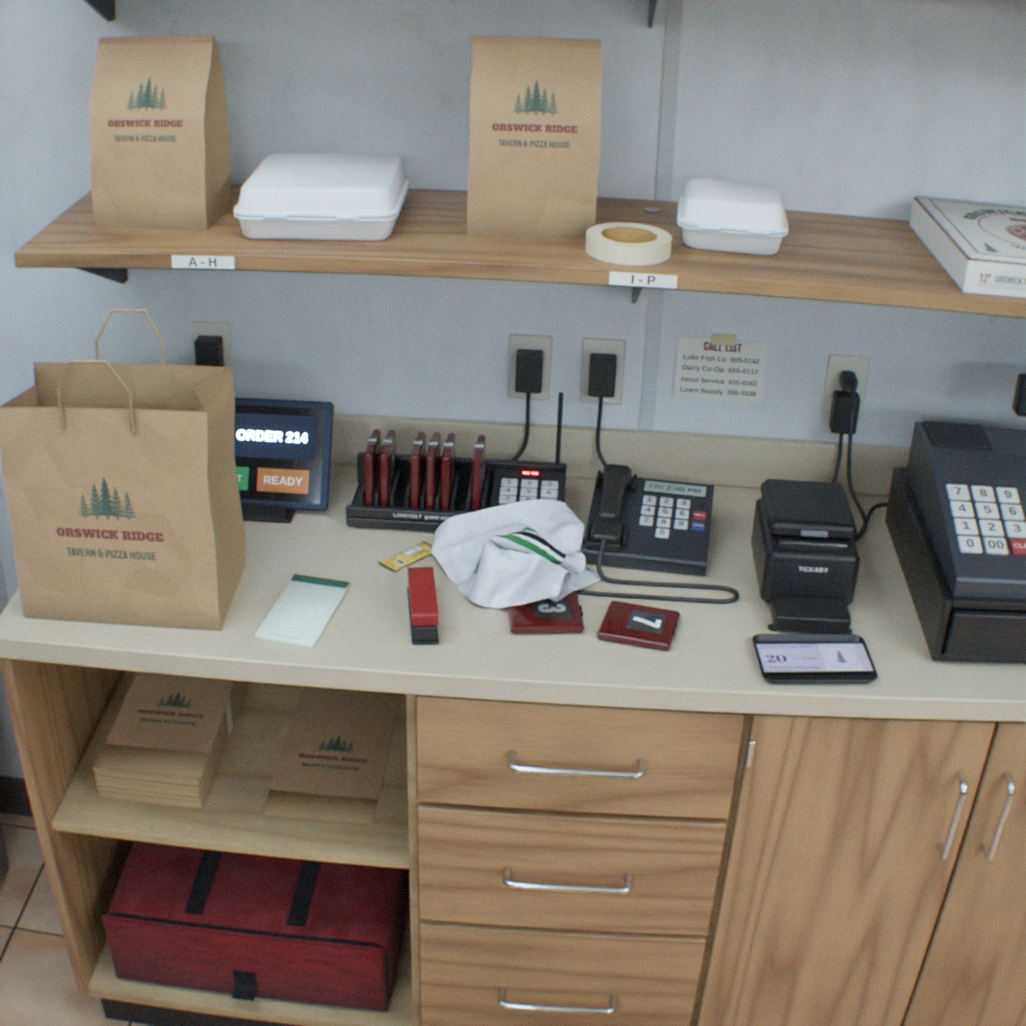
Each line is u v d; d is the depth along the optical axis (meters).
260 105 2.110
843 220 2.090
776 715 1.846
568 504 2.271
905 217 2.121
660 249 1.840
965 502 1.934
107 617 1.905
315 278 2.243
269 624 1.915
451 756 1.909
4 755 2.782
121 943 2.229
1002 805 1.896
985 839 1.928
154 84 1.865
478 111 1.852
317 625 1.917
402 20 2.033
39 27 2.061
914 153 2.071
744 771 1.893
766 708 1.827
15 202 2.207
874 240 2.002
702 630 1.948
